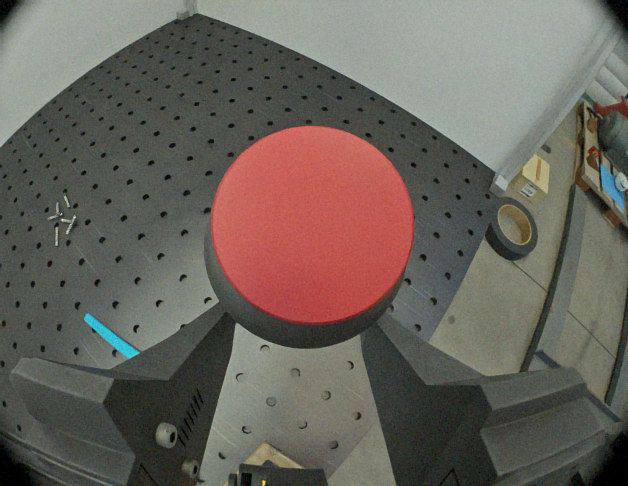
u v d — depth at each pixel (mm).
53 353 374
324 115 630
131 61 673
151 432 57
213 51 702
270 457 352
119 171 527
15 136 543
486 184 604
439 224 548
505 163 570
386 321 102
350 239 55
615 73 1829
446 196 576
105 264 451
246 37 740
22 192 483
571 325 1242
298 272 53
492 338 1188
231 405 390
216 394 98
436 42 503
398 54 574
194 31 744
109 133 563
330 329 78
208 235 82
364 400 411
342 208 55
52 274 428
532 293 1297
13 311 386
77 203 491
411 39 530
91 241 464
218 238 54
